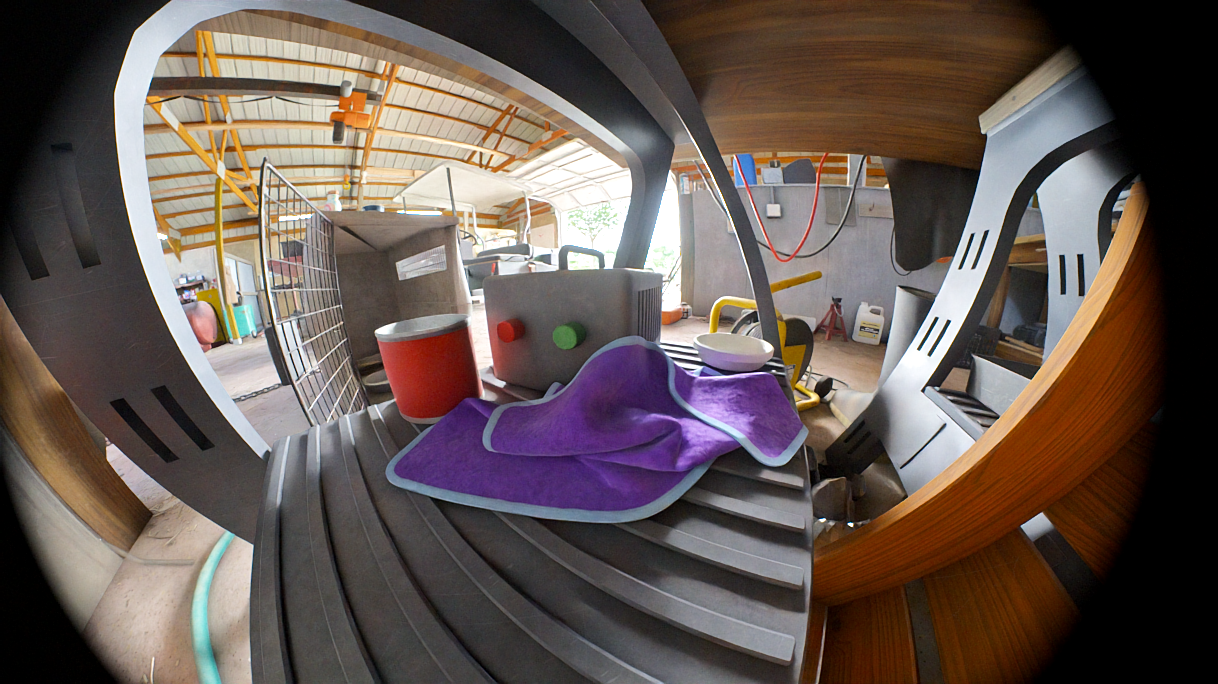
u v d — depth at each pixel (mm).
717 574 66
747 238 310
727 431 149
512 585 67
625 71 187
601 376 162
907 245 286
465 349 204
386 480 121
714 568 69
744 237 313
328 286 398
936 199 191
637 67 177
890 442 183
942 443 97
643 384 213
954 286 126
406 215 510
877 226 835
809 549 61
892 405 212
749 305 510
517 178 4188
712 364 291
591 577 72
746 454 141
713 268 1741
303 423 467
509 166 5578
